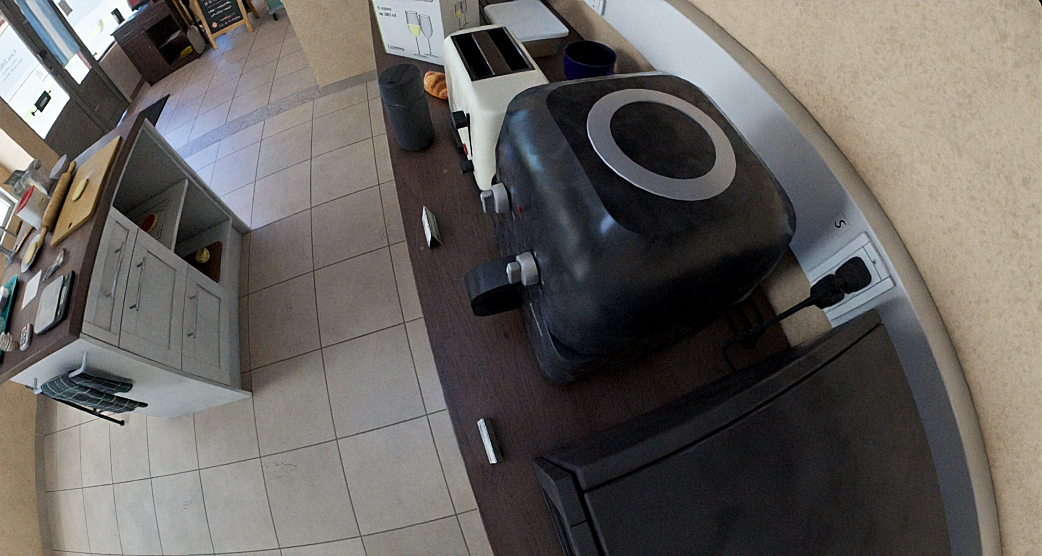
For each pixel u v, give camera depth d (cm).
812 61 32.6
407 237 60.4
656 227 24.7
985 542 14.0
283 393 137.1
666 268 24.8
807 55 32.9
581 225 26.0
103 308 67.0
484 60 52.5
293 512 117.8
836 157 33.2
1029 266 13.3
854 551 15.8
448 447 130.8
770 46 37.8
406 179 65.5
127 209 114.6
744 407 20.6
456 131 67.6
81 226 65.5
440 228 61.1
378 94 211.0
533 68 50.4
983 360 19.6
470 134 53.2
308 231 168.8
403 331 148.7
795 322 51.0
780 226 26.4
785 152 38.3
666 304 27.0
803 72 34.7
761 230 26.0
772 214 26.1
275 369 141.1
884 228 29.2
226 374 122.2
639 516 18.3
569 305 28.9
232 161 192.9
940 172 21.6
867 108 28.0
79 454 113.8
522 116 30.8
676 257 24.8
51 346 51.2
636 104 30.1
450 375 51.4
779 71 38.4
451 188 64.5
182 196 117.2
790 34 33.7
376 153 188.7
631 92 30.7
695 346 52.9
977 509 16.0
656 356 52.4
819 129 35.1
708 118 29.7
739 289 30.3
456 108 60.3
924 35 17.1
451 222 61.5
